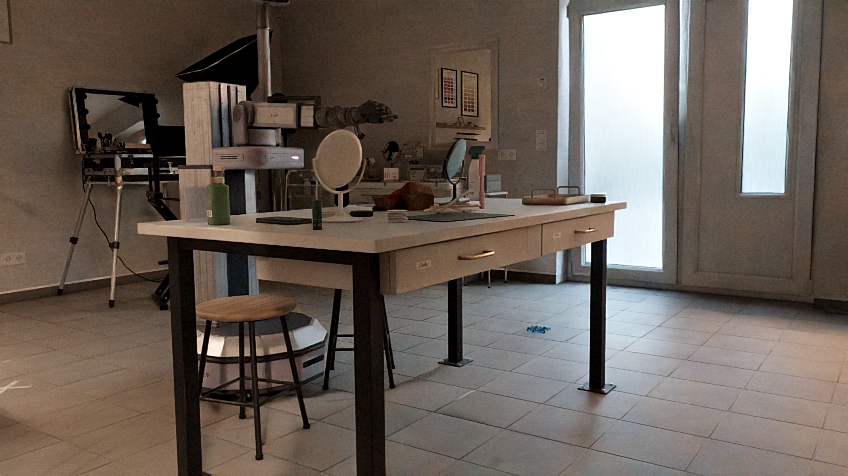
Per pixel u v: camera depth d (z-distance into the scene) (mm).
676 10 4664
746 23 4548
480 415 2534
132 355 3394
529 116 5262
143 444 2308
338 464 2135
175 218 4492
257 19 2977
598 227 2566
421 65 5778
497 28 5350
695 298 4649
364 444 1593
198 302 2914
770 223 4568
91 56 5152
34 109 4837
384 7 5942
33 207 4862
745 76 4583
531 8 5177
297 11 6516
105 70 5245
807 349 3379
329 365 2842
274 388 2716
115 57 5306
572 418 2498
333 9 6265
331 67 6339
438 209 2386
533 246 2126
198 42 5911
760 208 4594
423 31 5738
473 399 2707
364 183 5514
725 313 4186
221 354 2670
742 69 4578
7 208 4723
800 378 2932
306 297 4825
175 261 1936
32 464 2166
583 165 5205
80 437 2375
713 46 4672
